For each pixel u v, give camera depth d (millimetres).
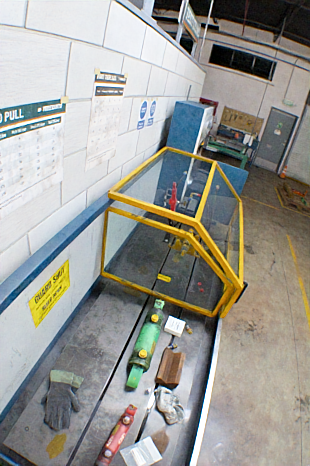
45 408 731
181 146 1933
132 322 1178
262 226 4189
